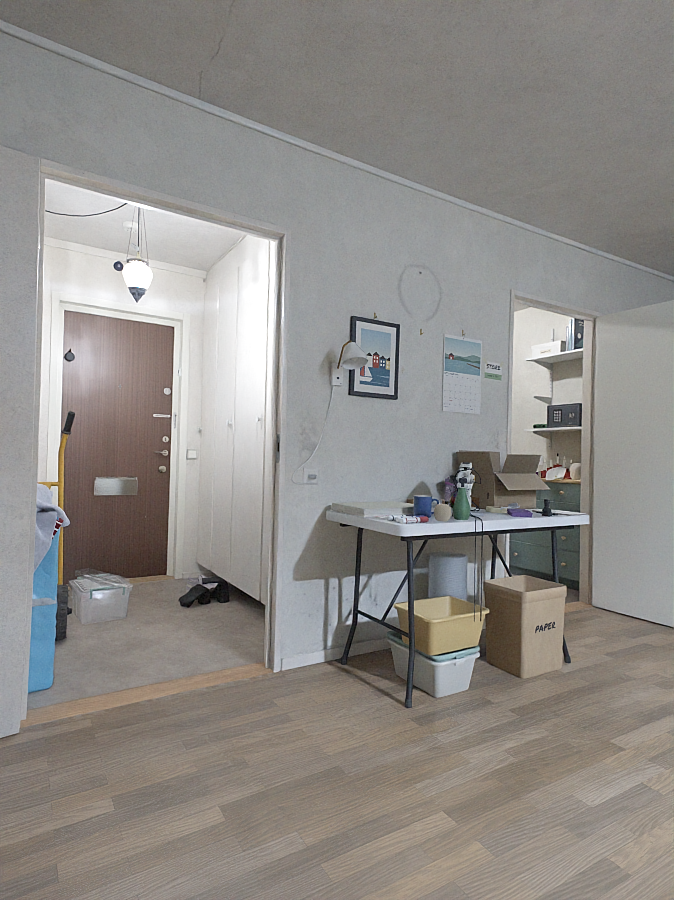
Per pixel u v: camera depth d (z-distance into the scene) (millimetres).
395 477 2821
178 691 2221
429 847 1380
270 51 1987
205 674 2389
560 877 1301
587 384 3836
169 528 4269
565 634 3094
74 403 3936
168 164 2209
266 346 3208
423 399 2923
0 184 1833
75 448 3938
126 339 4125
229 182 2345
